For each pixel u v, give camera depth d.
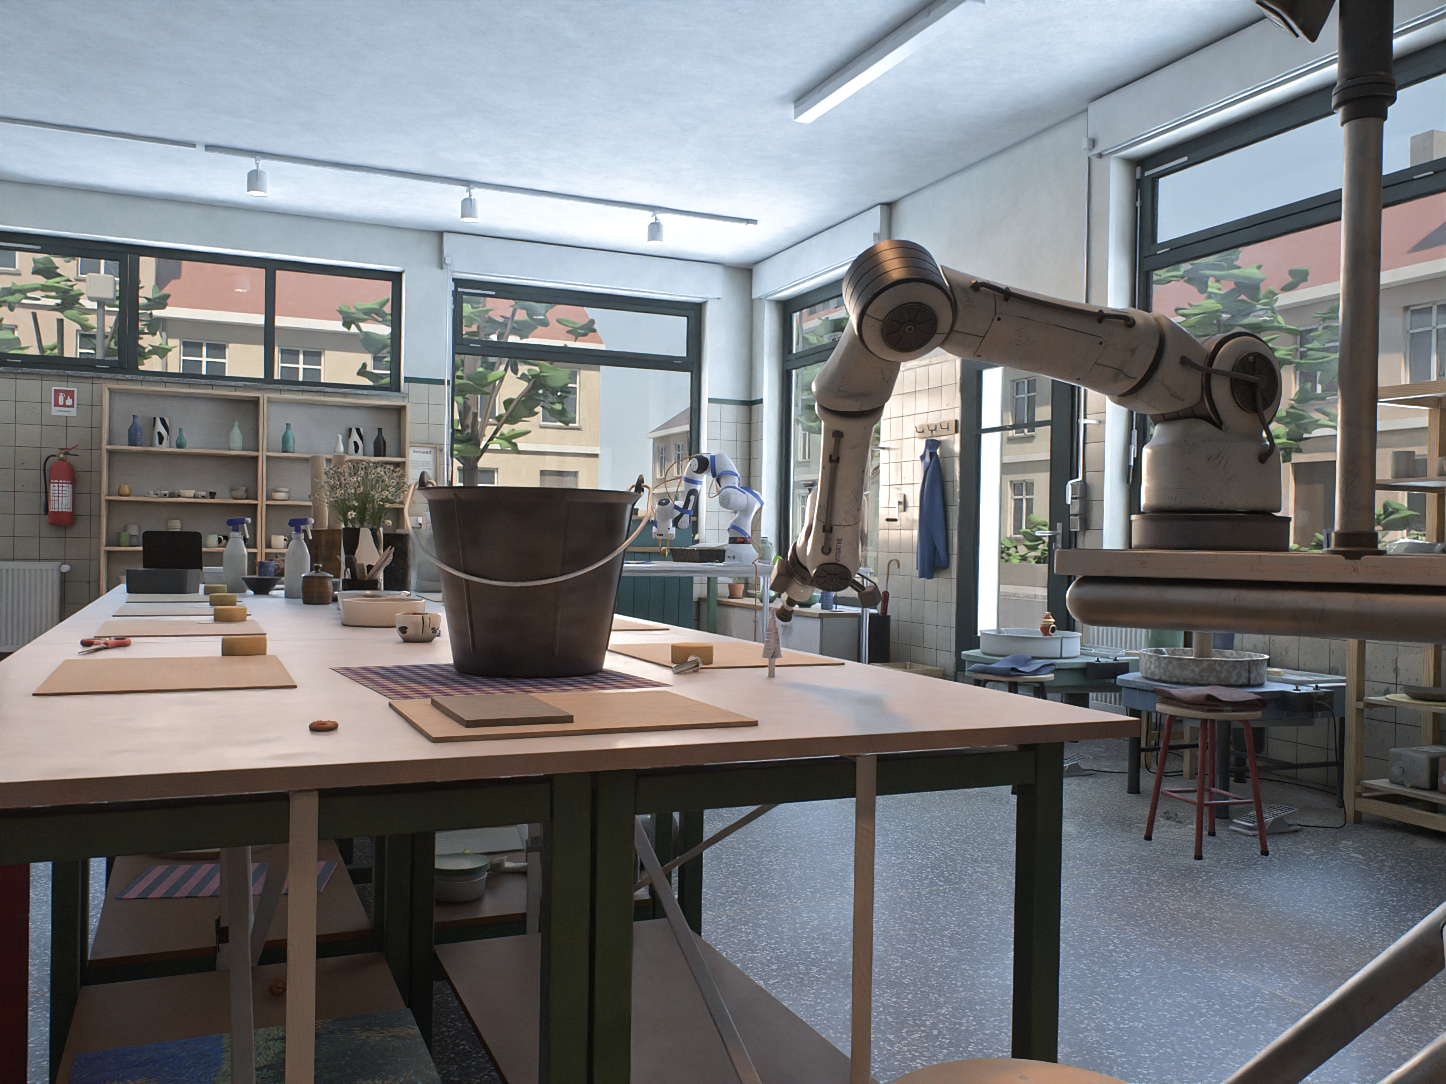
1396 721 4.674
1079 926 3.077
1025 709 1.427
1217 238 5.753
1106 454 6.213
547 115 6.590
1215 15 5.209
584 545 1.636
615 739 1.161
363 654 1.940
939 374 7.613
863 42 5.555
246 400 8.623
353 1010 1.906
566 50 5.707
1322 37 4.926
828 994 2.583
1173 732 5.362
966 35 5.459
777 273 9.596
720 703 1.432
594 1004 1.173
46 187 8.111
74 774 0.949
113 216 8.275
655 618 7.410
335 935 2.276
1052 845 1.391
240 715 1.270
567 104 6.417
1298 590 1.085
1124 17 5.244
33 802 0.925
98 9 5.350
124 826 1.005
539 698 1.403
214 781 0.976
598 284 9.589
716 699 1.467
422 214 8.668
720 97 6.276
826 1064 1.740
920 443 7.804
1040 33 5.423
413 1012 2.167
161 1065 1.695
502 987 2.015
